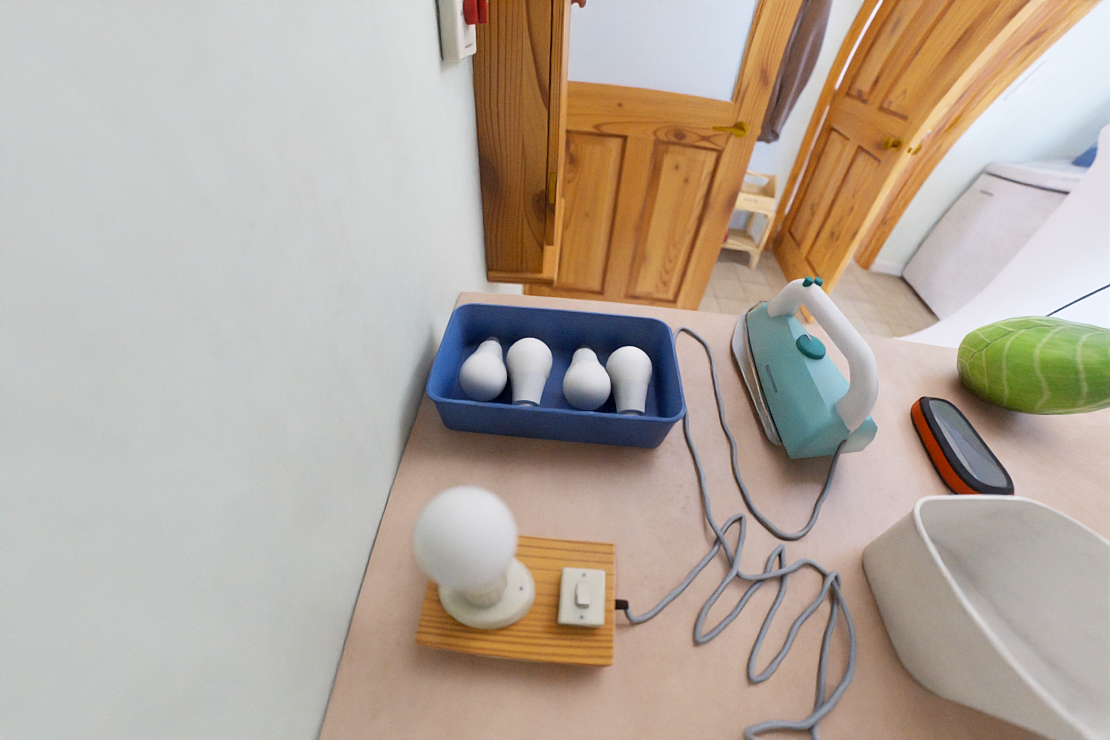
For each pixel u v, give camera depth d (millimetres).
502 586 289
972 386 513
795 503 420
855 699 287
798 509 415
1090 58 1579
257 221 196
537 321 540
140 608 138
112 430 126
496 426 459
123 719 136
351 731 276
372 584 361
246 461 207
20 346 100
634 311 635
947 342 1527
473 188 676
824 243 1872
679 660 320
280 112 195
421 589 361
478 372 463
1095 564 290
